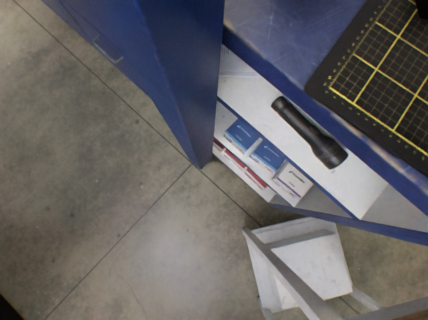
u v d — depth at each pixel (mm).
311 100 249
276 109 432
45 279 1150
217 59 301
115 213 1203
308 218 1081
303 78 247
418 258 1188
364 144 242
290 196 768
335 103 240
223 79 461
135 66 289
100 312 1131
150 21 157
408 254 1191
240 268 1171
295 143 443
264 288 1018
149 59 214
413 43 252
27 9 1373
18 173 1227
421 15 254
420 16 255
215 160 1252
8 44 1337
